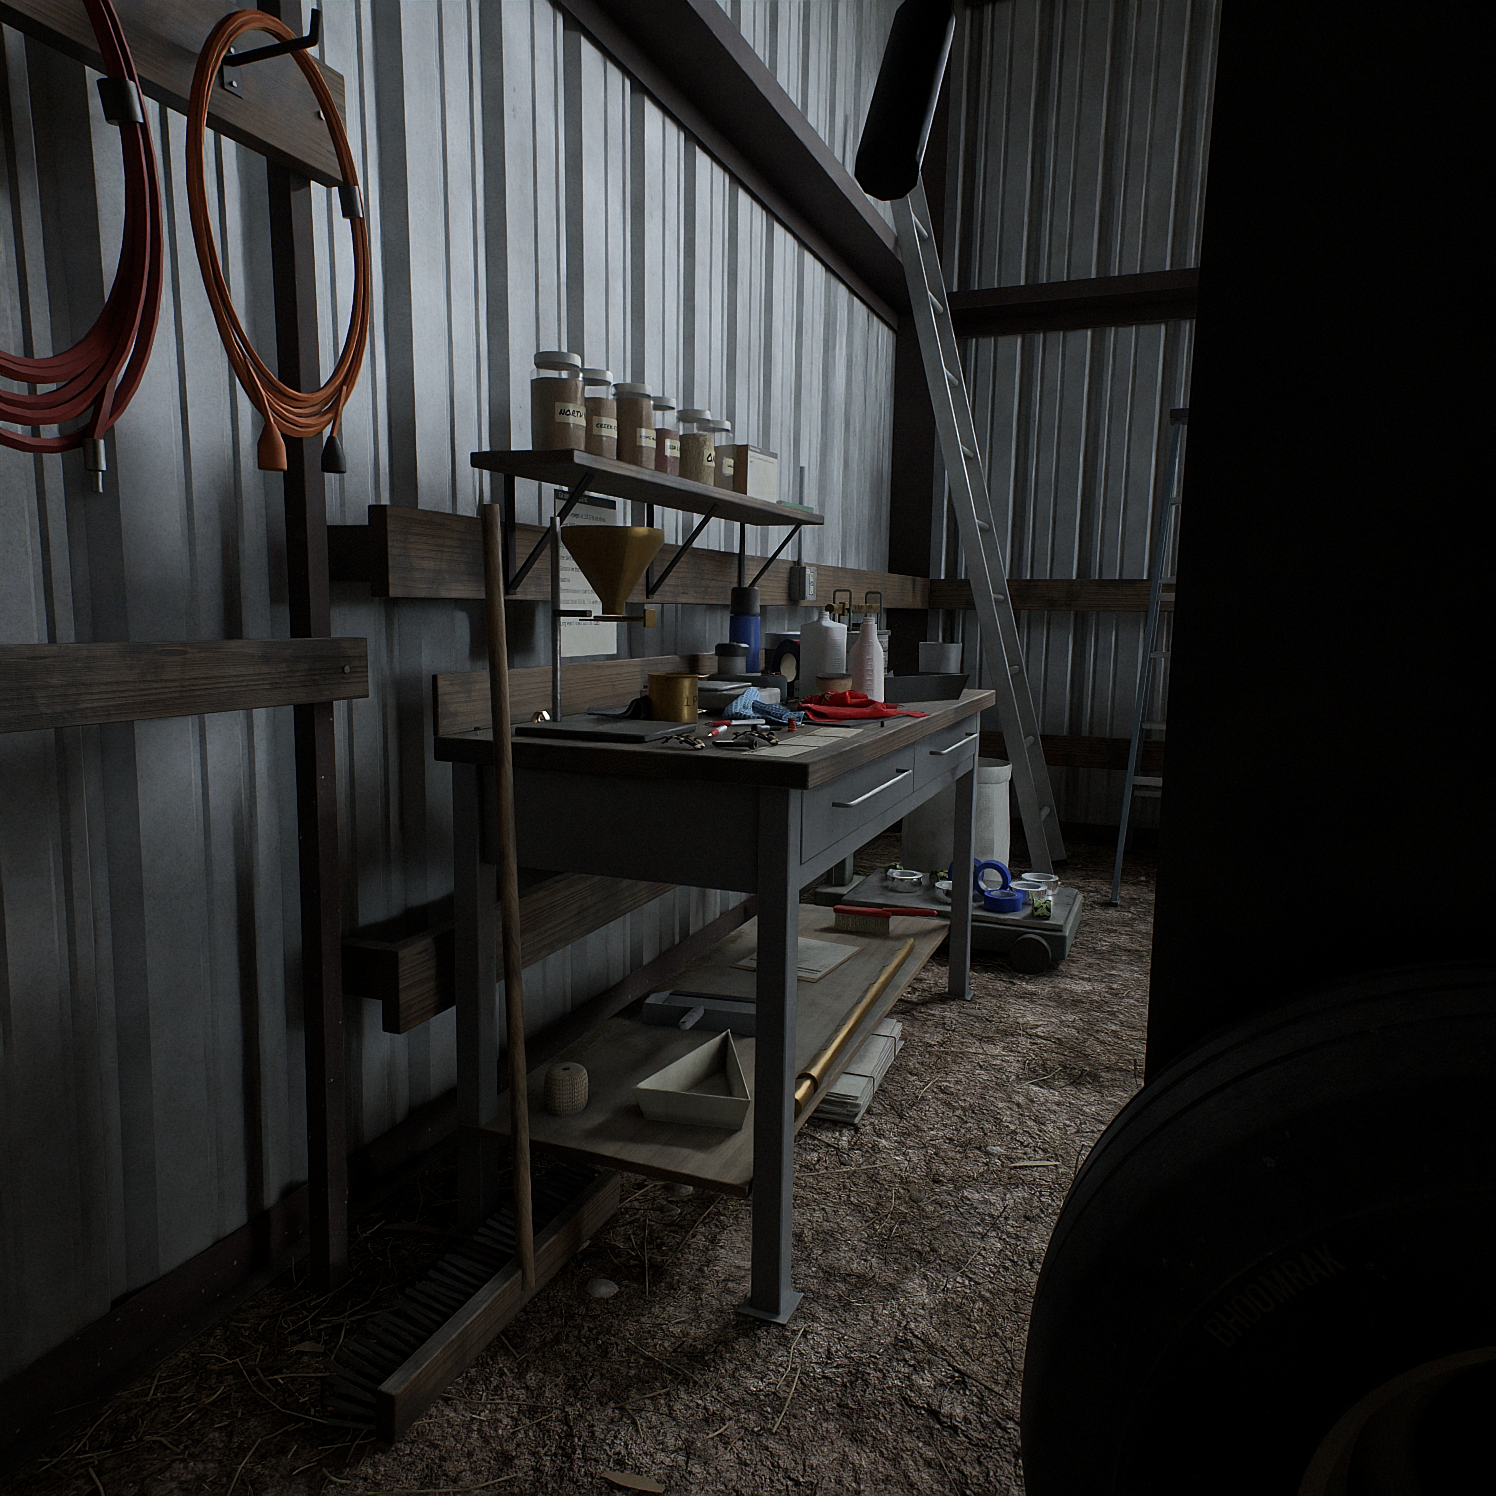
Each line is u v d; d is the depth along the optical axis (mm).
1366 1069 788
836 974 2655
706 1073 2057
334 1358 1598
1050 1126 2331
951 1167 2152
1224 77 939
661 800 1681
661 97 2821
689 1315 1692
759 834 1613
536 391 1869
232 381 1650
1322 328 936
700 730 1925
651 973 3078
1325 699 971
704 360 3164
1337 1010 888
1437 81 888
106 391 1151
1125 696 5063
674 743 1737
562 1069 1924
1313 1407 805
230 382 1649
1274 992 1019
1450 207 895
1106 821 5161
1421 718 947
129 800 1540
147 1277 1629
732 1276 1795
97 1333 1541
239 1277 1766
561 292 2452
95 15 1137
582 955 2740
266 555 1764
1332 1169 767
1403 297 913
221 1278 1733
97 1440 1451
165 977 1603
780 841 1601
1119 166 4829
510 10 2226
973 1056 2684
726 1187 1695
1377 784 965
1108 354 4927
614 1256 1844
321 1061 1690
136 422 1507
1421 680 943
